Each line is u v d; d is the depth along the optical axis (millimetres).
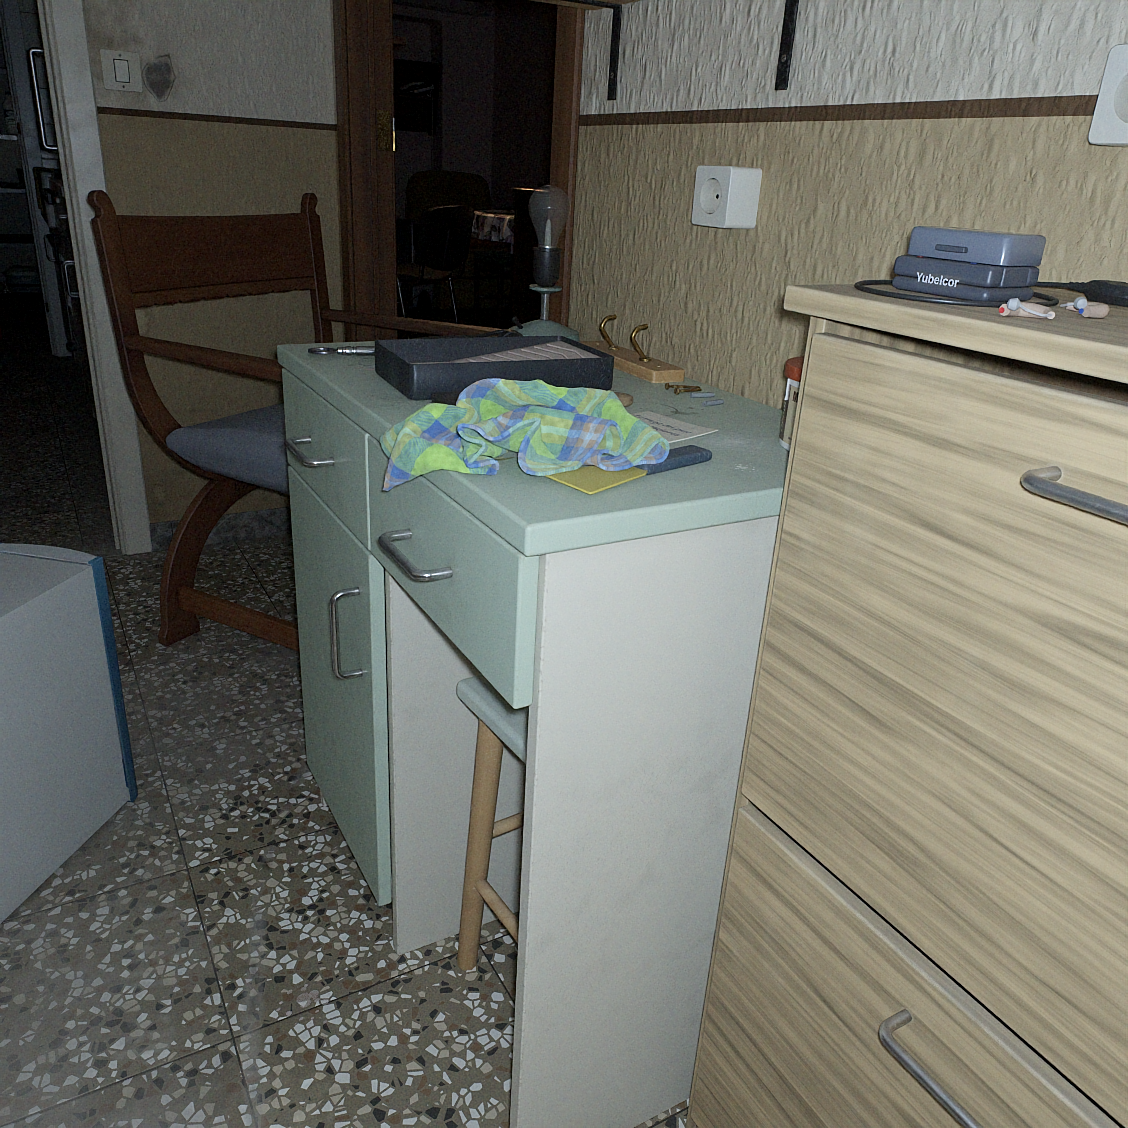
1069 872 550
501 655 746
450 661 1121
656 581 759
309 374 1125
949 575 593
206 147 2195
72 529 2582
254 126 2229
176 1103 1046
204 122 2174
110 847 1422
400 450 783
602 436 783
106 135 2089
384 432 861
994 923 603
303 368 1145
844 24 918
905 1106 699
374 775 1145
